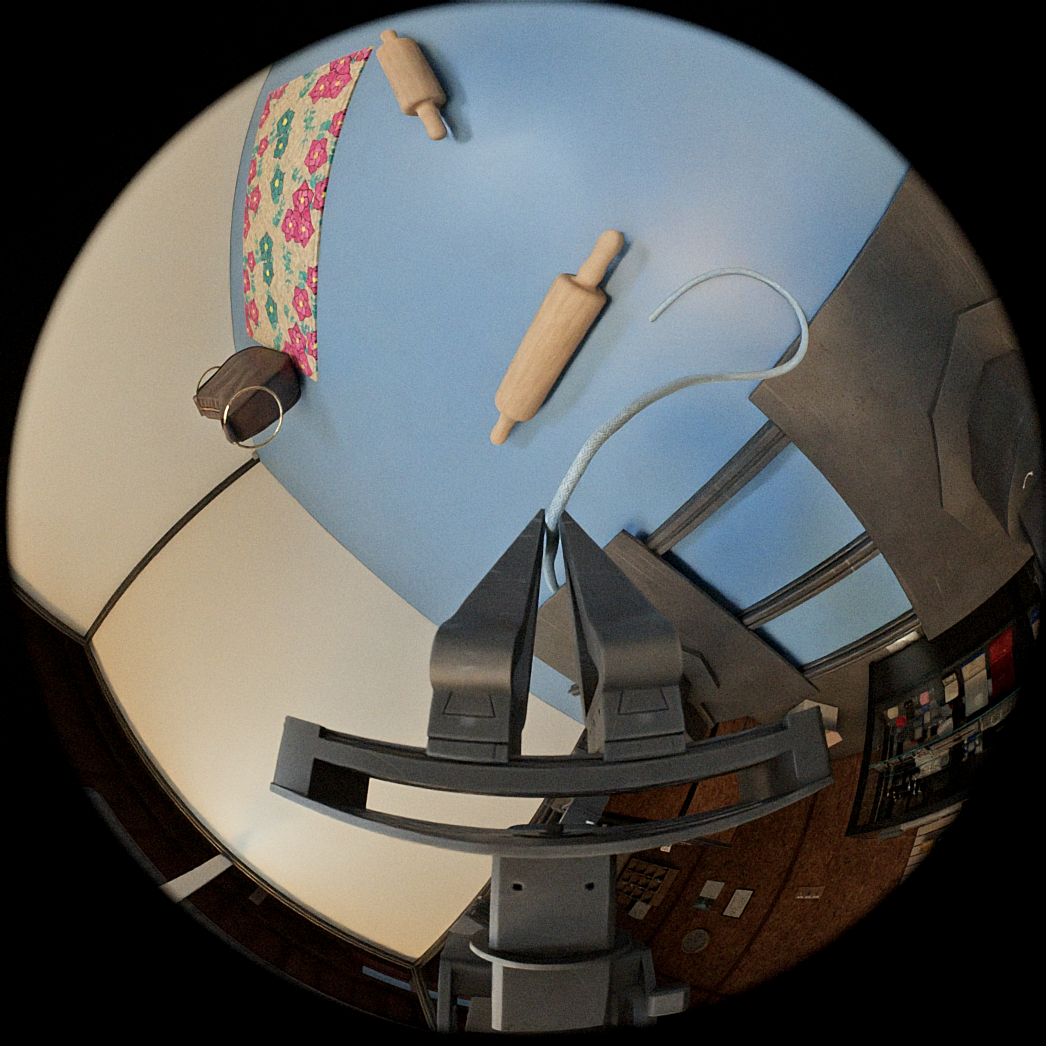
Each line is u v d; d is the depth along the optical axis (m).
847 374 0.162
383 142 0.200
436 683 0.080
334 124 0.179
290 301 0.414
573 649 0.562
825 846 1.127
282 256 0.358
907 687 0.817
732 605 0.376
